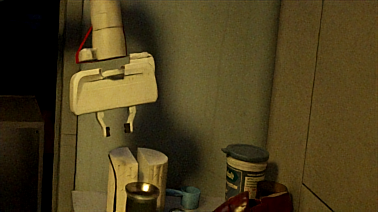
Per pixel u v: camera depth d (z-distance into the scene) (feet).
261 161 5.035
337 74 4.343
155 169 4.787
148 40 5.414
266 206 4.395
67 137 5.507
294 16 5.109
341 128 4.260
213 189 5.709
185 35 5.426
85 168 5.597
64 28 5.500
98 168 5.605
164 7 5.369
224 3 5.393
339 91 4.306
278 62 5.419
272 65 5.523
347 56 4.209
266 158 5.067
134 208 4.383
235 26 5.437
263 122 5.618
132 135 5.566
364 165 3.942
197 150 5.629
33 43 17.733
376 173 3.798
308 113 4.789
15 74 17.868
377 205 3.773
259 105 5.585
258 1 5.408
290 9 5.195
